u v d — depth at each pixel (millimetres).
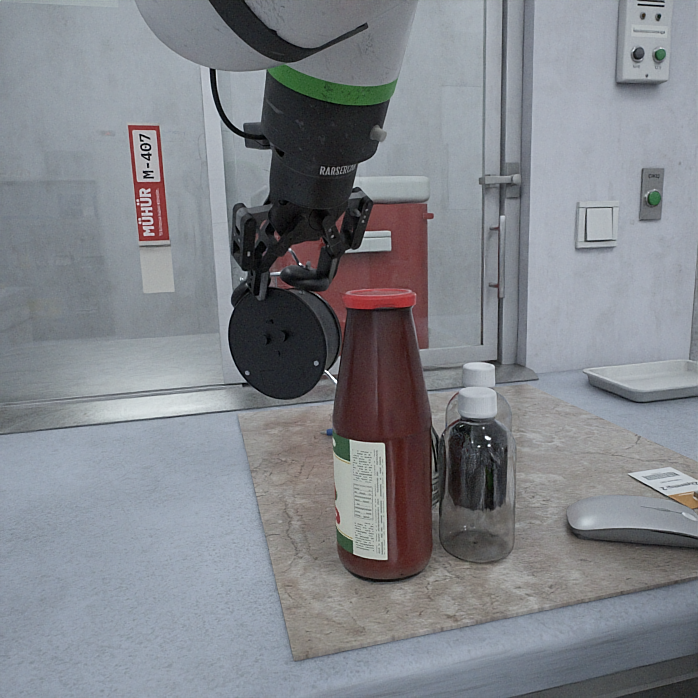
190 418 888
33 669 382
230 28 298
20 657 393
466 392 474
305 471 671
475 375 551
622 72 1004
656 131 1059
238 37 302
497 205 1057
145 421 881
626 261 1091
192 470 693
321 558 493
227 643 400
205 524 564
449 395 950
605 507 515
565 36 987
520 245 1065
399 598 436
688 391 899
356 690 365
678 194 1093
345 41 406
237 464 707
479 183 1035
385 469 429
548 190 1029
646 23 995
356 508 442
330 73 423
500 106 1026
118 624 423
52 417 871
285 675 370
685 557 477
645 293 1113
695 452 697
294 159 490
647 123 1052
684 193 1096
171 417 896
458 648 389
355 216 595
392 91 463
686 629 422
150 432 831
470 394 468
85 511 599
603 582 447
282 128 464
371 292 453
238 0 281
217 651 393
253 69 335
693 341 1155
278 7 282
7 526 573
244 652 391
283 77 439
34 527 569
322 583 458
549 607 423
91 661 387
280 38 301
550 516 550
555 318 1076
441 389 999
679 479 613
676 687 611
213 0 285
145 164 428
